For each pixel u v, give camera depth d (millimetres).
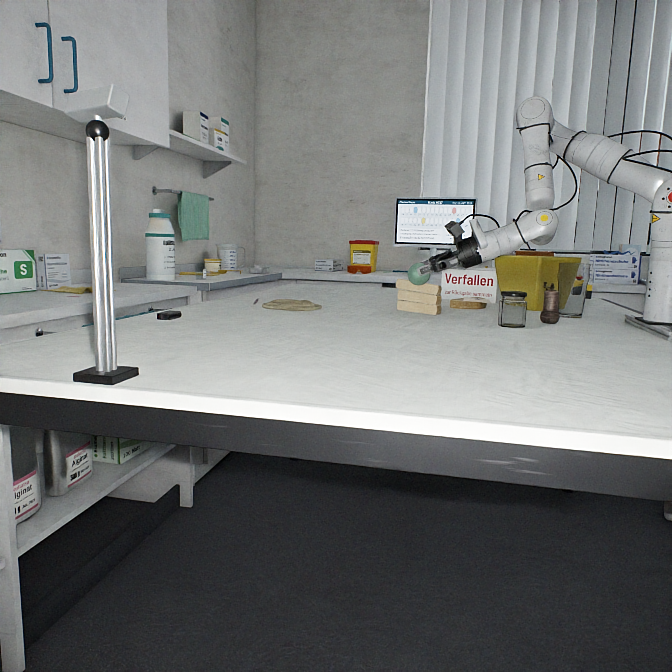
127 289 1850
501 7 3365
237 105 3384
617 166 1358
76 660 1378
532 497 2351
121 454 1825
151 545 1904
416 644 1465
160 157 2557
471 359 946
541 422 612
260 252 3815
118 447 1815
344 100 3546
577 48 3276
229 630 1498
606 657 1436
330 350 992
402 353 982
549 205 1432
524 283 1702
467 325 1357
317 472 2548
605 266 2942
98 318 730
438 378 803
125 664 1369
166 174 2618
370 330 1237
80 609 1567
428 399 691
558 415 639
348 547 1925
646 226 3376
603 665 1408
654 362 962
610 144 1368
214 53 3036
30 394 736
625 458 586
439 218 3383
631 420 628
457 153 3544
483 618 1575
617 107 3304
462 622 1555
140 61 1793
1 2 1249
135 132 1789
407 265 3614
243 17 3393
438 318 1475
